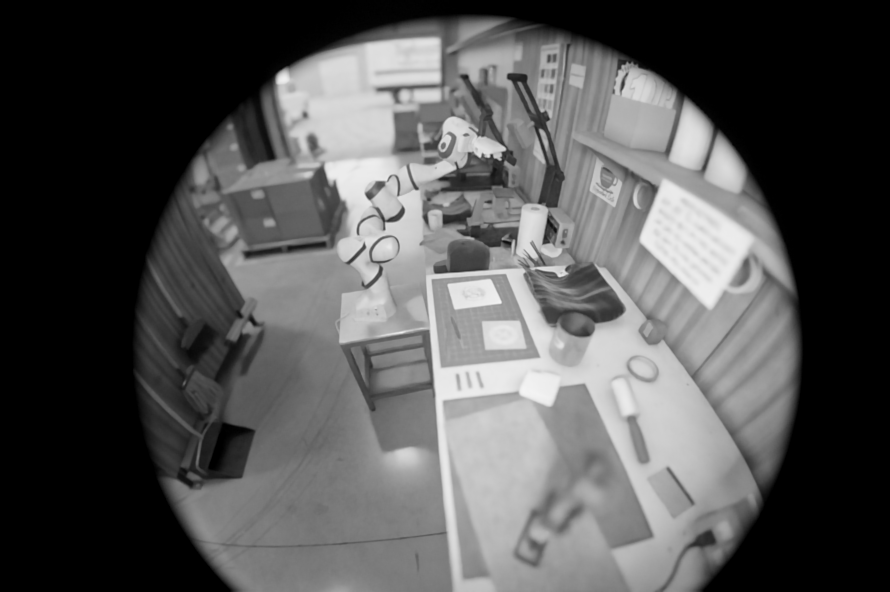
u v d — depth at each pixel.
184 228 1.449
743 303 0.639
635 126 0.653
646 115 0.632
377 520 1.343
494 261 1.434
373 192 1.274
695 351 0.813
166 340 1.317
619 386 0.733
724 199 0.469
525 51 1.656
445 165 1.299
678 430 0.698
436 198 2.019
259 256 2.984
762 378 0.601
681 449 0.663
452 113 3.254
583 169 1.294
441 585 1.166
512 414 0.727
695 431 0.694
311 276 2.726
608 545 0.530
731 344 0.687
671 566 0.493
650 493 0.596
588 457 0.307
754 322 0.613
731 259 0.414
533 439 0.682
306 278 2.704
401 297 1.523
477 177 2.267
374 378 1.917
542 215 1.311
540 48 1.443
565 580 0.489
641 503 0.583
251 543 1.226
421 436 1.645
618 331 0.942
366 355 1.874
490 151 1.059
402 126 5.561
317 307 2.409
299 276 2.729
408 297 1.523
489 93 2.196
